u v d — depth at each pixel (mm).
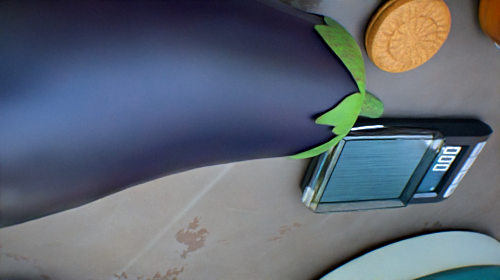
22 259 299
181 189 297
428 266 381
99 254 316
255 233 347
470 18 270
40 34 121
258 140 179
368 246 402
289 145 195
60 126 128
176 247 333
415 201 341
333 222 365
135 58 135
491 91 315
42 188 136
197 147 162
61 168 135
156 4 141
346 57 195
